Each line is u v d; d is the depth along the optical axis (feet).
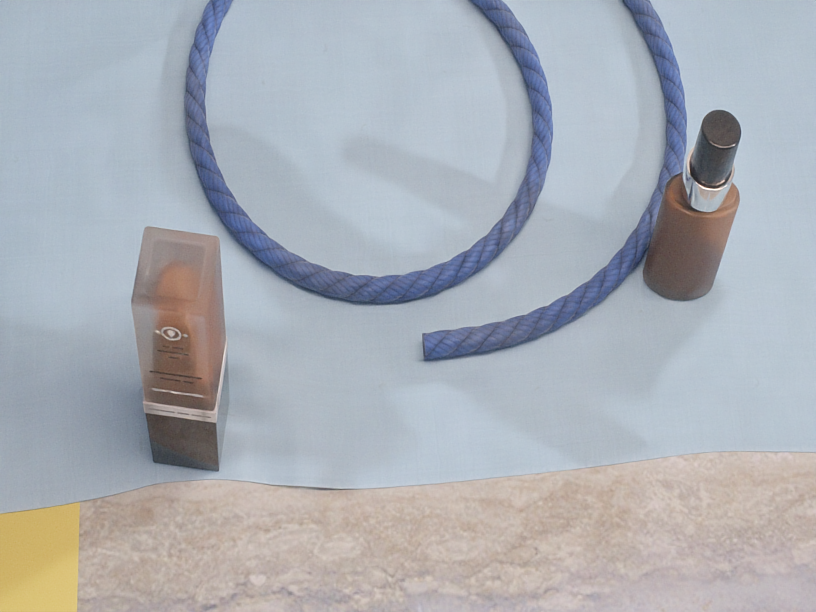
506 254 2.887
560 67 3.068
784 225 2.940
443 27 3.095
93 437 2.699
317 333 2.800
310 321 2.810
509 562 2.642
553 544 2.659
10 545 2.615
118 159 2.933
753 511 2.702
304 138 2.972
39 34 3.039
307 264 2.814
